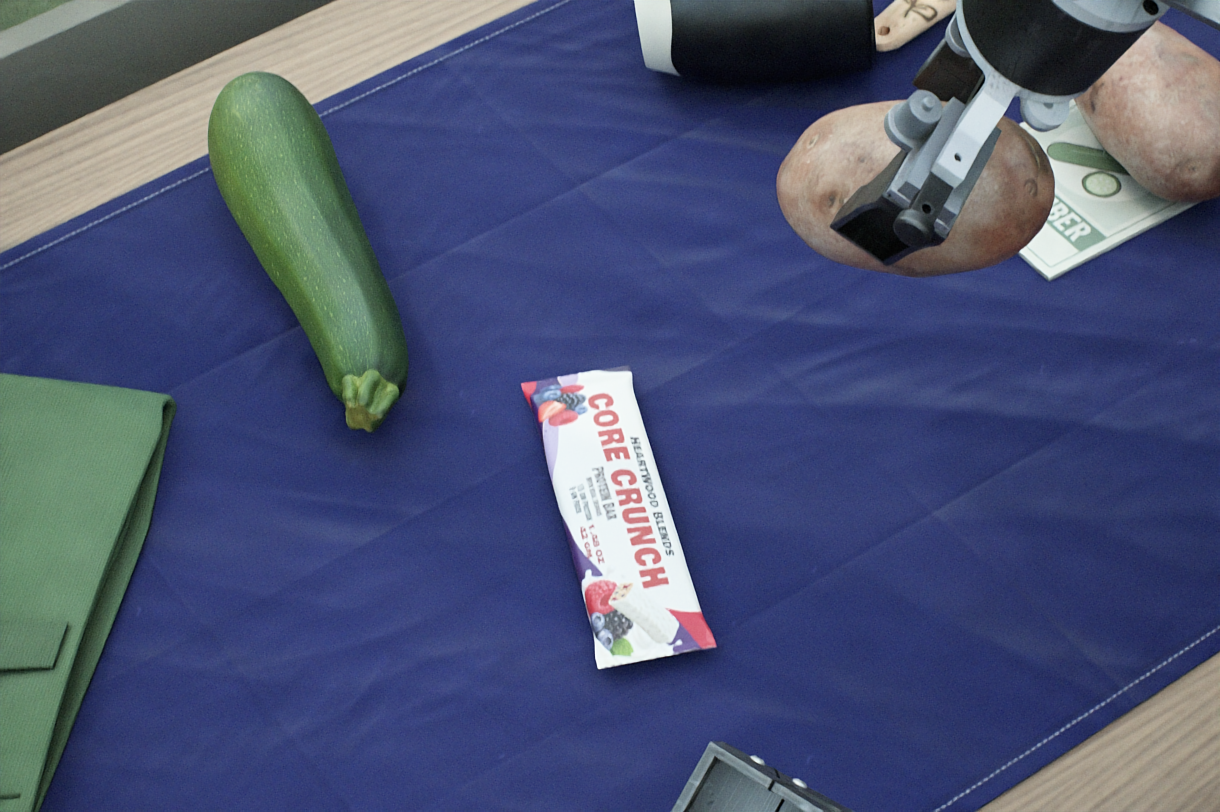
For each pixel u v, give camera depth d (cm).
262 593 109.6
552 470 112.1
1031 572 109.1
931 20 130.8
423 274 121.7
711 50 125.7
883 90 129.2
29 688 104.4
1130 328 118.1
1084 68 93.9
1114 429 114.2
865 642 107.0
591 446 112.4
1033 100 95.7
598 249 122.4
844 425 114.8
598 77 130.4
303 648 107.6
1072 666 105.9
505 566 110.2
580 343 118.5
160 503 113.0
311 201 118.4
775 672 106.2
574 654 107.1
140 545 111.0
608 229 123.3
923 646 106.8
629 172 125.8
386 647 107.6
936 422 114.8
